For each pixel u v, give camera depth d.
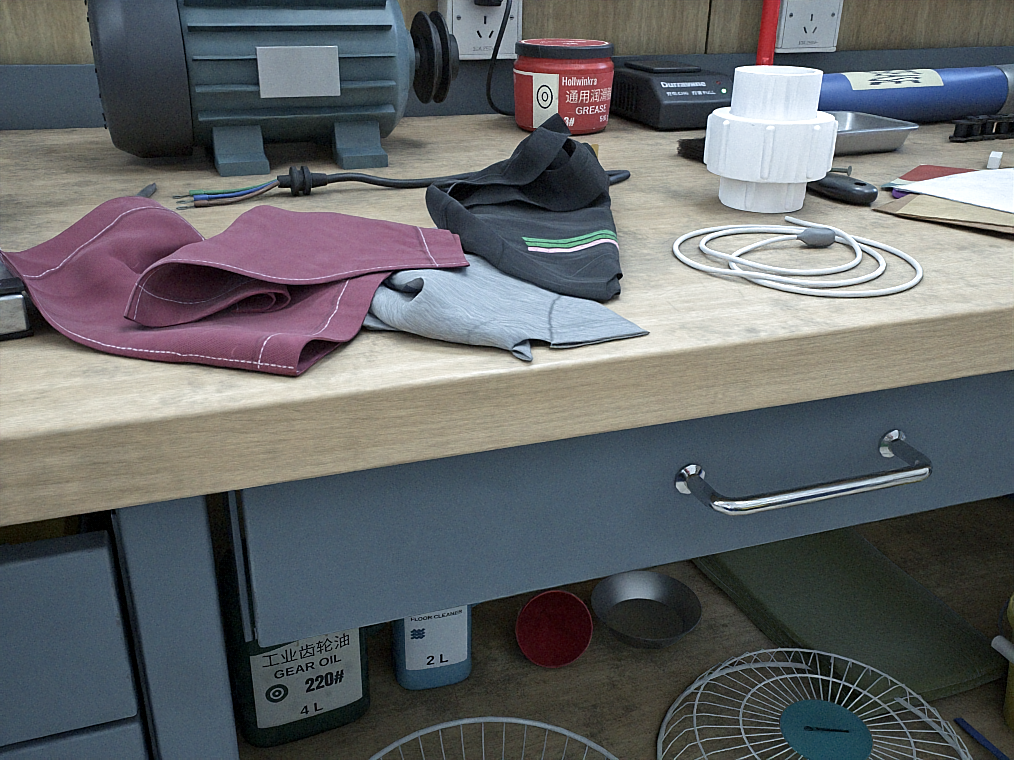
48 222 0.629
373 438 0.408
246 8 0.750
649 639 1.217
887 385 0.499
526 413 0.430
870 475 0.534
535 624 1.261
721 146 0.671
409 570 0.497
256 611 0.476
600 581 1.387
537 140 0.642
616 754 1.087
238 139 0.783
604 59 0.951
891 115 1.028
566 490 0.512
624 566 0.548
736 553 1.430
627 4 1.119
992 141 0.968
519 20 1.040
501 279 0.499
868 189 0.703
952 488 0.617
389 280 0.482
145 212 0.502
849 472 0.579
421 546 0.494
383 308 0.455
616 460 0.515
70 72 0.938
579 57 0.932
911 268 0.565
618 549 0.541
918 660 1.209
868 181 0.787
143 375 0.406
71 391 0.390
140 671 0.484
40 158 0.817
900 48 1.269
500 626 1.290
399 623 1.134
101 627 0.450
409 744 1.096
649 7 1.130
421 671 1.159
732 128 0.663
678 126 0.999
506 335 0.433
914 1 1.248
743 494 0.557
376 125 0.822
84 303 0.472
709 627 1.296
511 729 1.119
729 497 0.510
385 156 0.808
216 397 0.387
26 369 0.410
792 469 0.562
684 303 0.502
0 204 0.670
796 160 0.657
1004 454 0.621
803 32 1.164
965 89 1.047
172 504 0.443
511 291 0.491
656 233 0.630
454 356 0.431
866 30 1.241
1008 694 1.138
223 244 0.476
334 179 0.716
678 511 0.545
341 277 0.472
